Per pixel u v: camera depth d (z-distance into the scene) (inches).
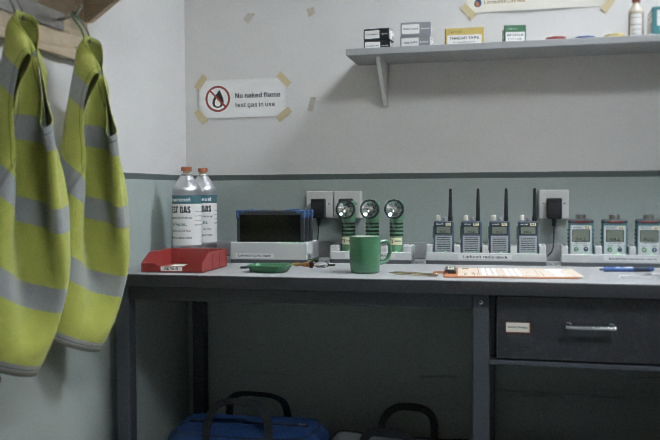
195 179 99.81
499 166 95.59
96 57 74.54
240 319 103.93
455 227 97.07
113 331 86.13
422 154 97.66
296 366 102.41
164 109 98.37
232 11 102.59
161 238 97.67
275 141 101.92
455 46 88.90
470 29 91.17
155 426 96.23
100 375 83.47
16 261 63.27
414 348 98.79
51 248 63.92
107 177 74.01
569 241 87.07
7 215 61.15
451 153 96.85
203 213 98.65
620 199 92.57
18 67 61.00
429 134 97.37
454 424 98.01
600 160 92.92
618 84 92.15
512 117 95.03
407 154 98.09
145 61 93.31
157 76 96.43
